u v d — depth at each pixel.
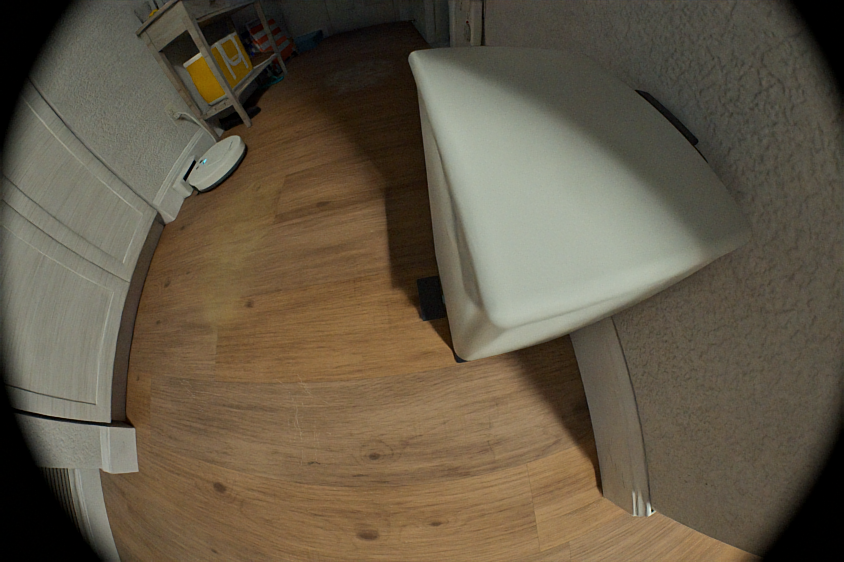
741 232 0.077
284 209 0.665
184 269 0.599
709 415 0.130
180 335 0.490
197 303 0.536
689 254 0.075
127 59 0.302
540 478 0.326
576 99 0.133
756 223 0.091
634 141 0.111
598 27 0.191
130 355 0.449
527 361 0.436
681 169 0.100
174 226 0.712
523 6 0.313
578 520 0.265
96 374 0.266
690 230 0.080
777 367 0.063
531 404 0.397
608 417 0.312
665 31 0.110
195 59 0.587
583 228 0.084
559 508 0.287
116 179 0.417
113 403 0.311
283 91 1.177
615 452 0.277
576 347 0.426
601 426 0.329
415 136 0.771
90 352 0.266
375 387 0.433
